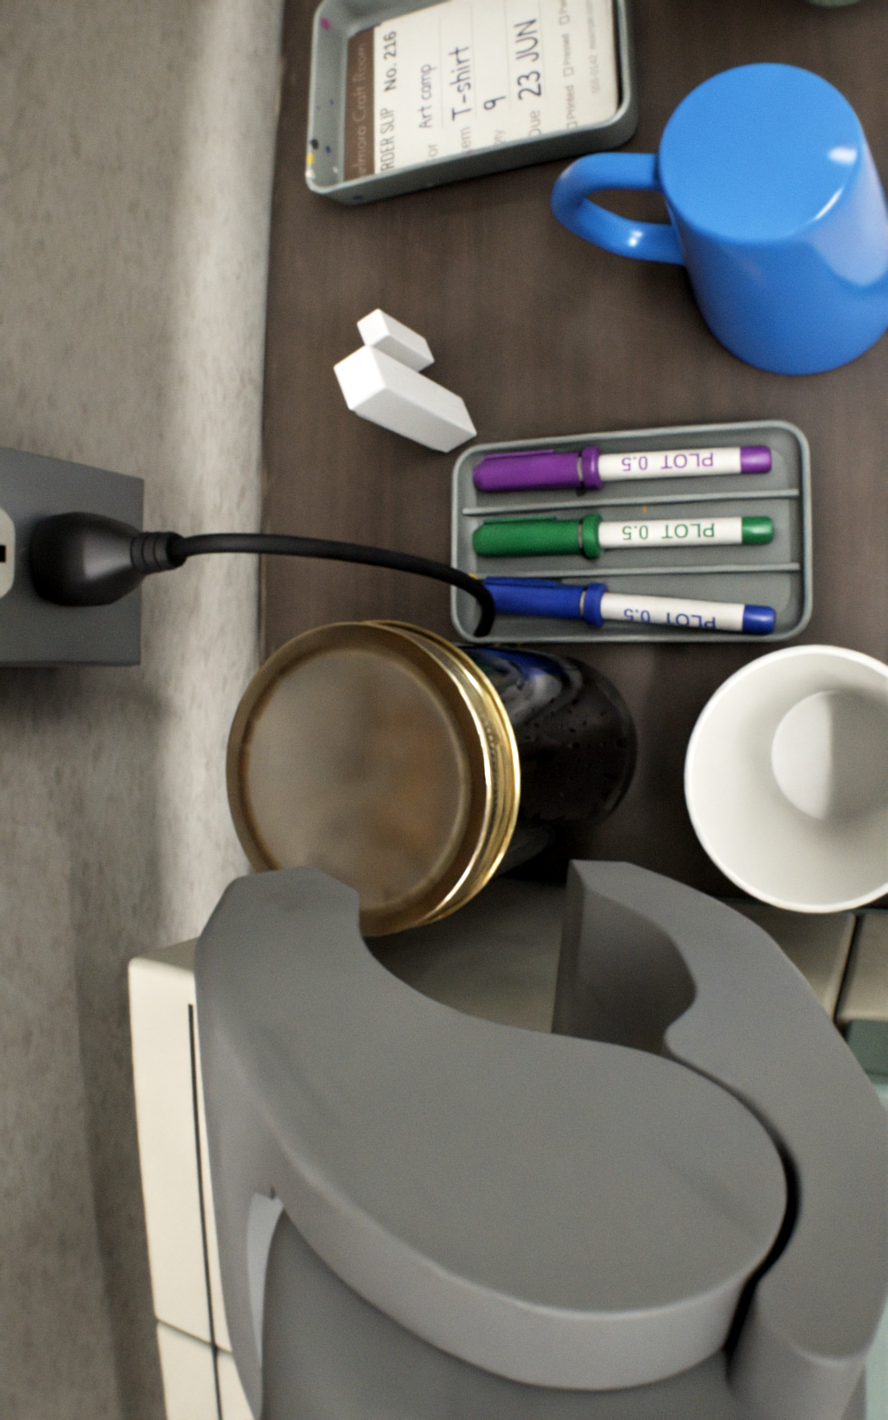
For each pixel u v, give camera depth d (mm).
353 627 268
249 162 481
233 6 457
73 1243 386
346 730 271
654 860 410
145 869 435
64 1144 385
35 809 377
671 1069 106
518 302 431
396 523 464
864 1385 79
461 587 373
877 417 362
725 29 379
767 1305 72
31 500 314
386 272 463
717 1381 76
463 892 265
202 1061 128
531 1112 98
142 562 306
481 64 429
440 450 452
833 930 330
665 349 401
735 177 279
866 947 307
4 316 350
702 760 301
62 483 326
